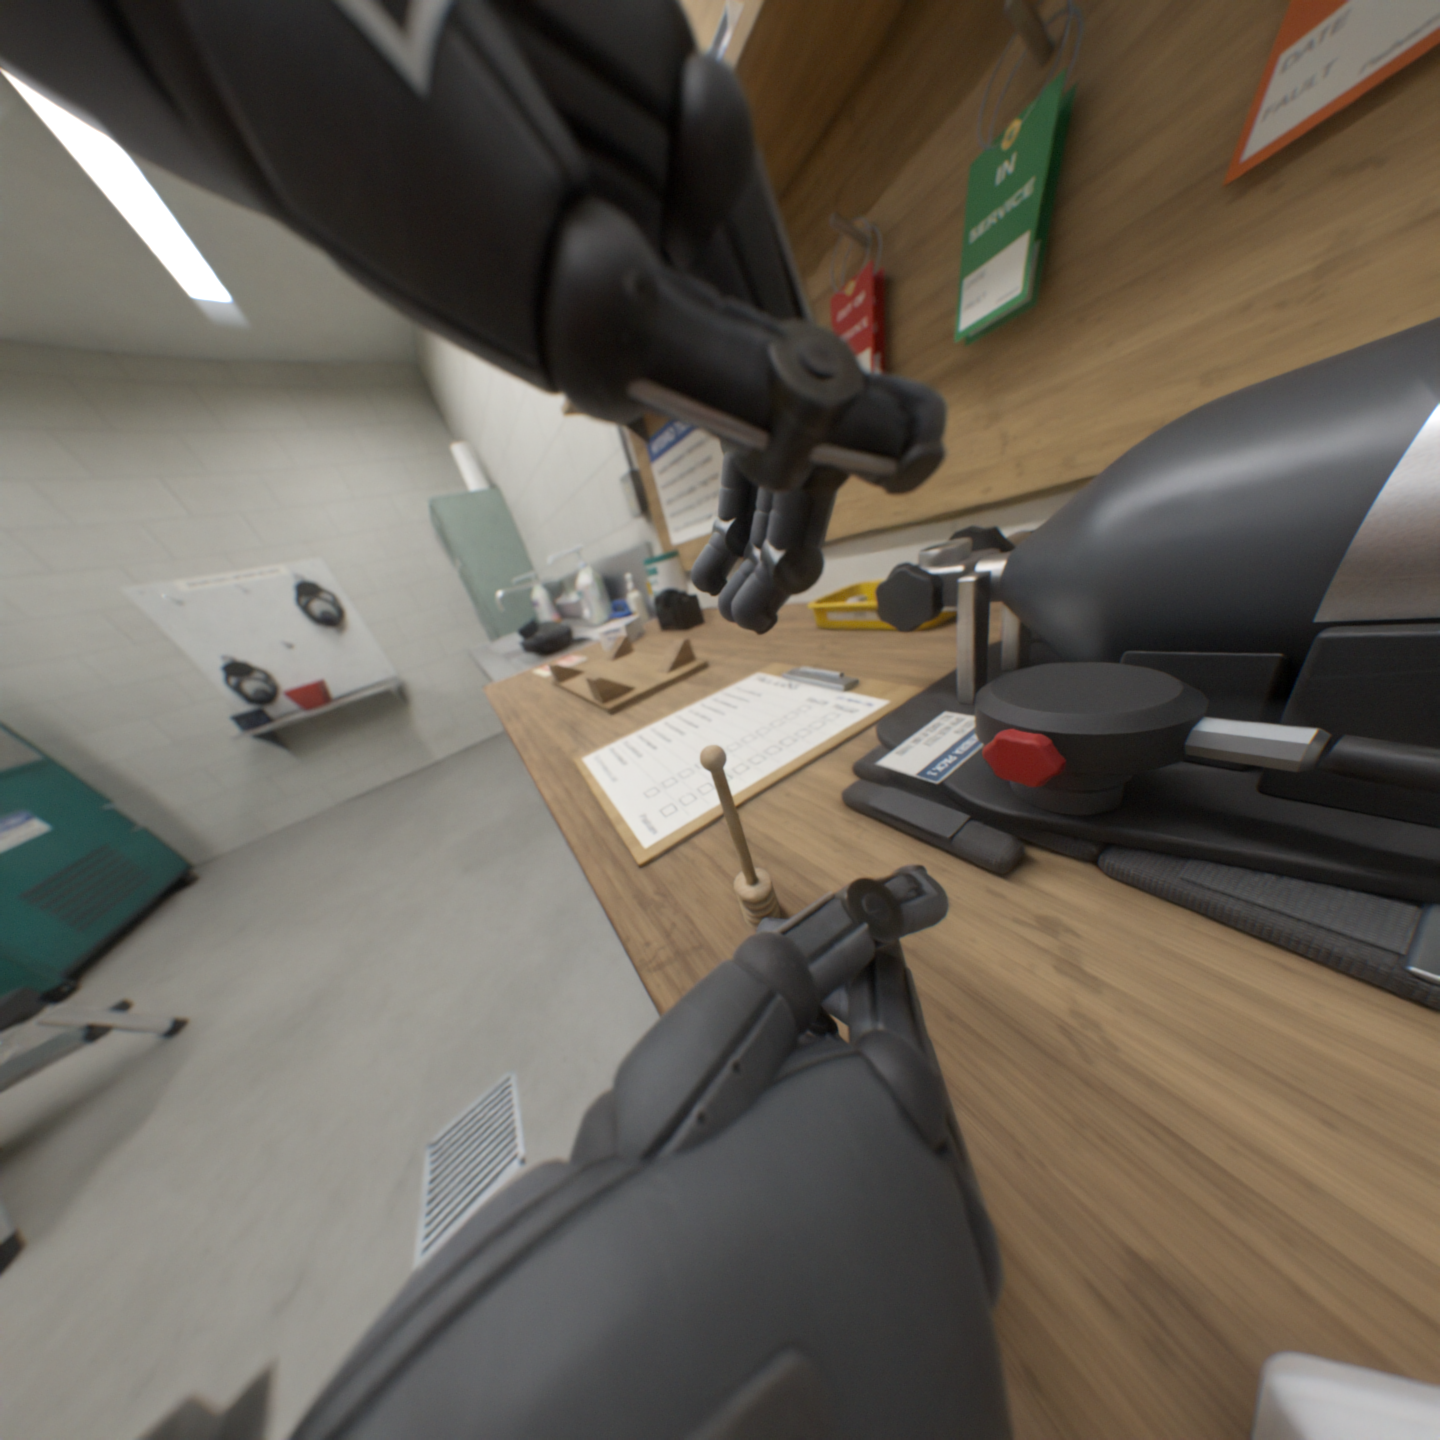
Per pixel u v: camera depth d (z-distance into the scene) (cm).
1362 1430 7.6
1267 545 16.8
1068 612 21.9
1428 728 15.6
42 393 236.8
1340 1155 12.3
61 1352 95.1
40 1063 135.7
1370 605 15.6
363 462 293.1
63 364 238.0
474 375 209.5
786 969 8.0
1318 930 15.3
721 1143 5.9
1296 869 16.4
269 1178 104.8
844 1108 6.3
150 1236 104.9
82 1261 106.5
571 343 5.0
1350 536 15.8
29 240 191.5
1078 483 49.8
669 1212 5.3
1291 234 36.6
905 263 53.1
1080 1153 12.7
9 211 182.6
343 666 307.7
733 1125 6.1
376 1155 100.2
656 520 123.6
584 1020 110.9
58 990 197.2
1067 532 22.0
